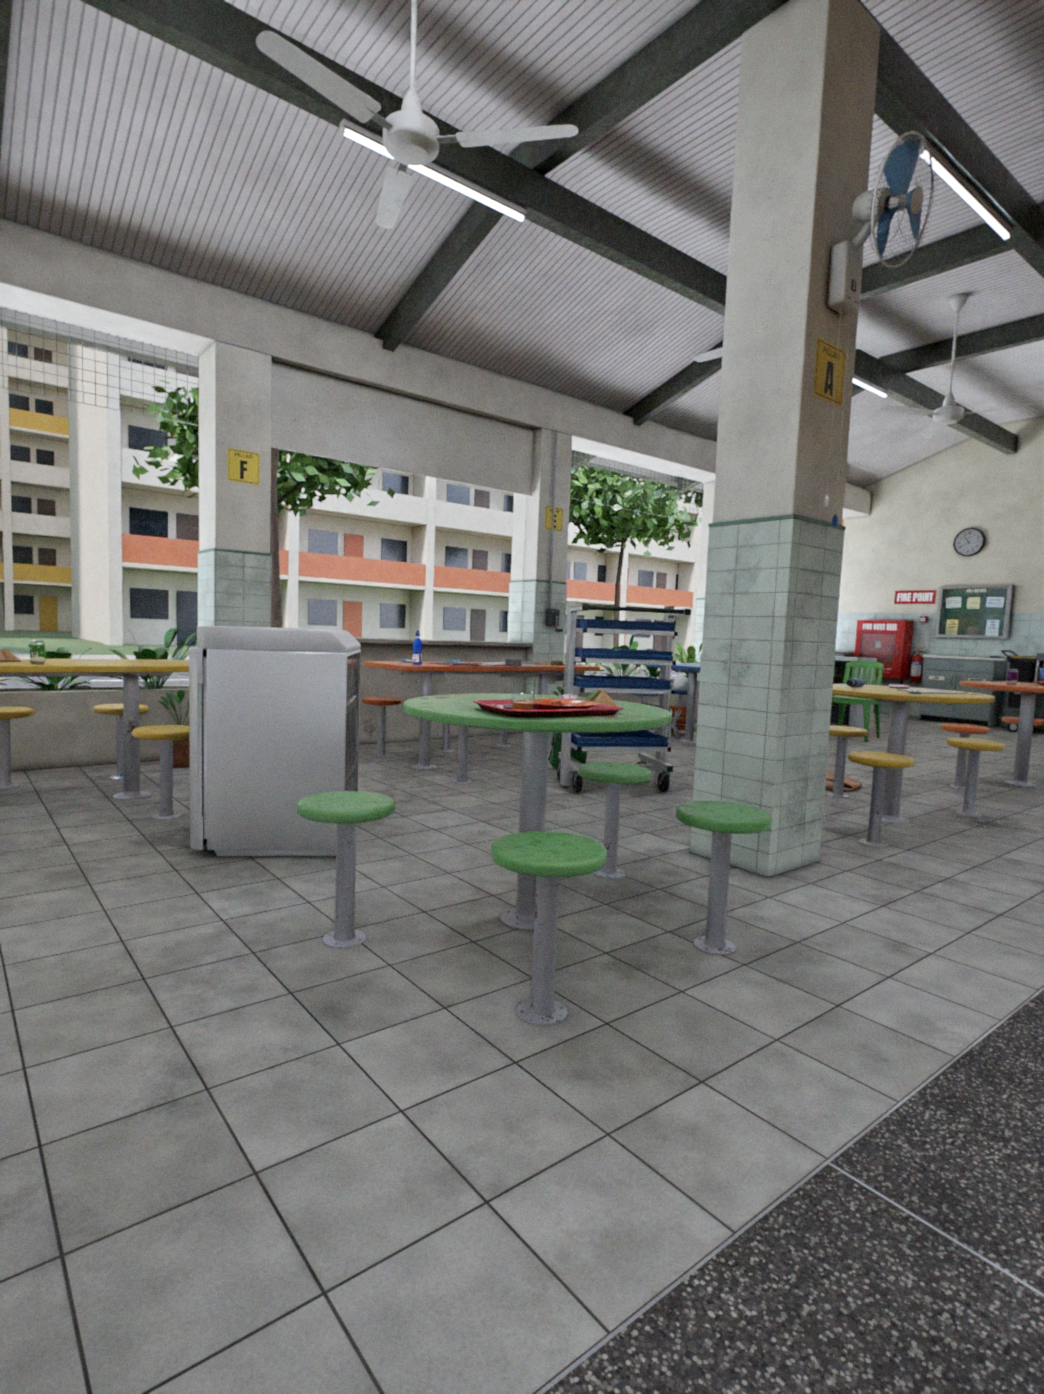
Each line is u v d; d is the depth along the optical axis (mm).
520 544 7299
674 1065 1715
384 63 3897
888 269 5662
